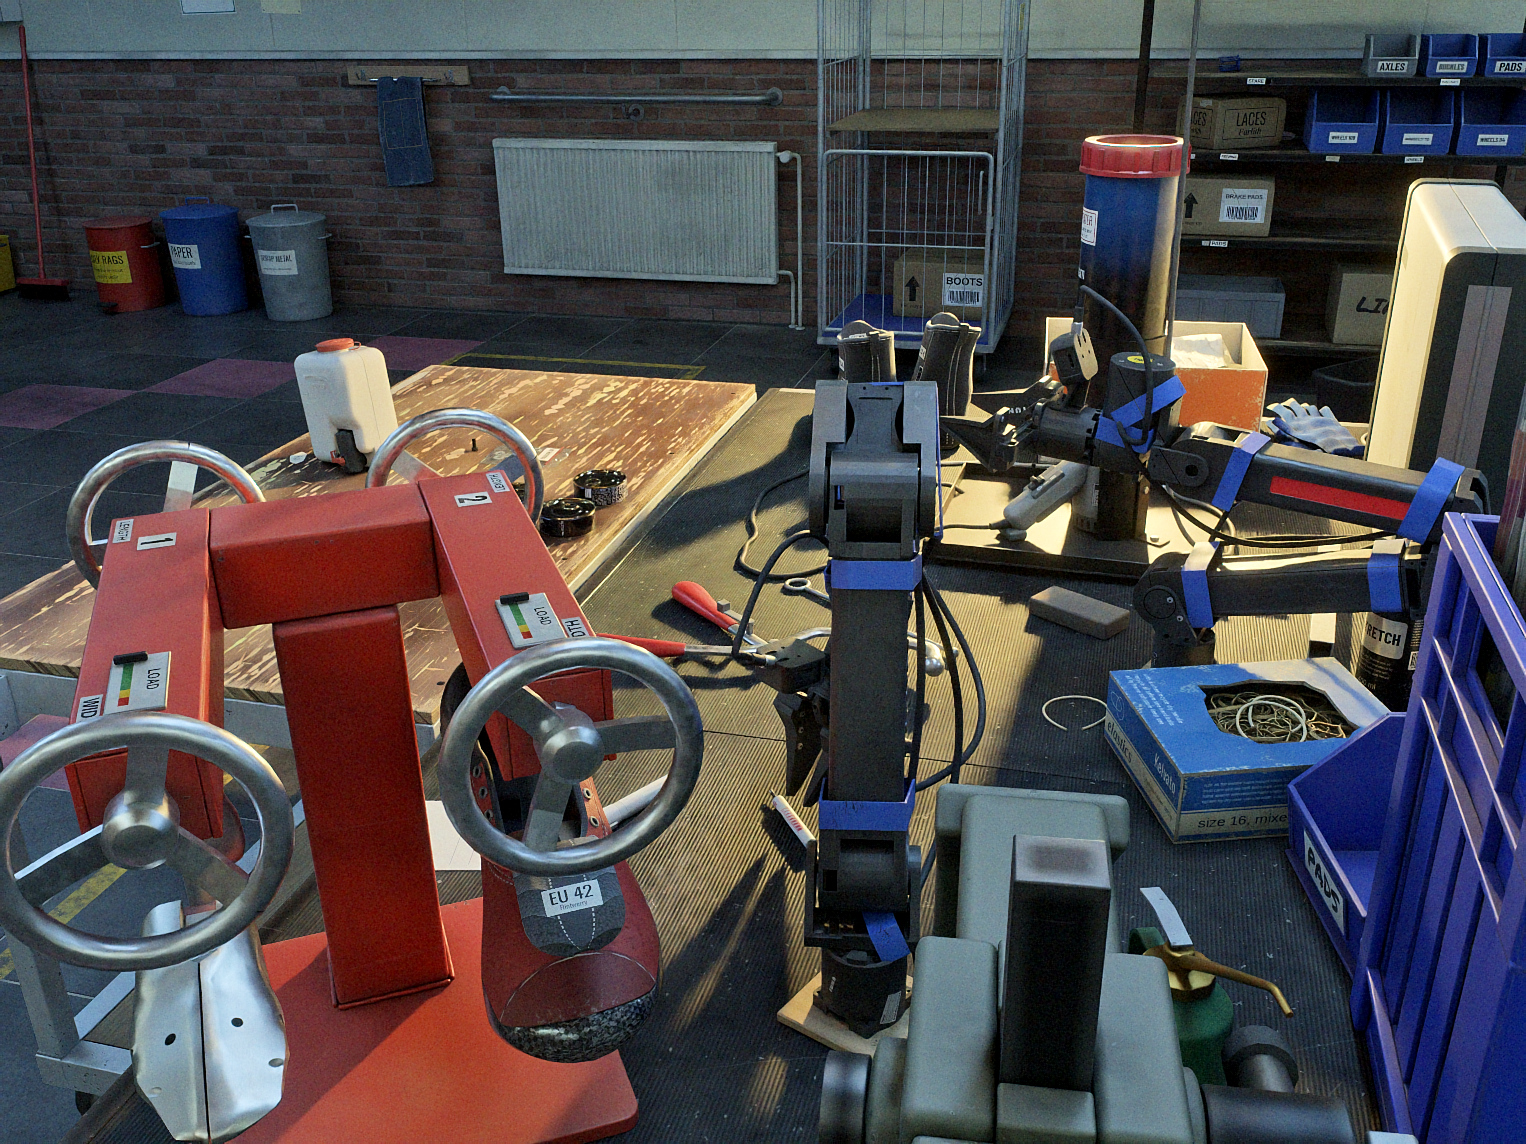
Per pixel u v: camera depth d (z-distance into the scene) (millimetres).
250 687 1448
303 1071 936
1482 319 1386
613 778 1292
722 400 2383
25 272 7175
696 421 2275
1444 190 1752
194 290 6479
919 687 989
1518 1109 657
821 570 1729
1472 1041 678
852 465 919
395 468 981
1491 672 793
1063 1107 417
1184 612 1357
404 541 888
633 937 772
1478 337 1394
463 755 635
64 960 607
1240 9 5353
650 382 2495
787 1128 899
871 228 5922
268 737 1462
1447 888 789
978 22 5621
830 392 962
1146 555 1716
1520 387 1403
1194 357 2124
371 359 2029
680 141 5903
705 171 5905
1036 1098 420
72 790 629
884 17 5709
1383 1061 865
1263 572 1316
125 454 915
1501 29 5152
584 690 700
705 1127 901
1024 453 2130
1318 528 1831
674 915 1103
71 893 2422
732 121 5898
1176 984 872
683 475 2114
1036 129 5585
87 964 611
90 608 1636
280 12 6394
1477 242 1430
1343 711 1241
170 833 610
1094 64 5432
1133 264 1618
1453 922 768
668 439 2190
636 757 1325
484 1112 900
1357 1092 919
